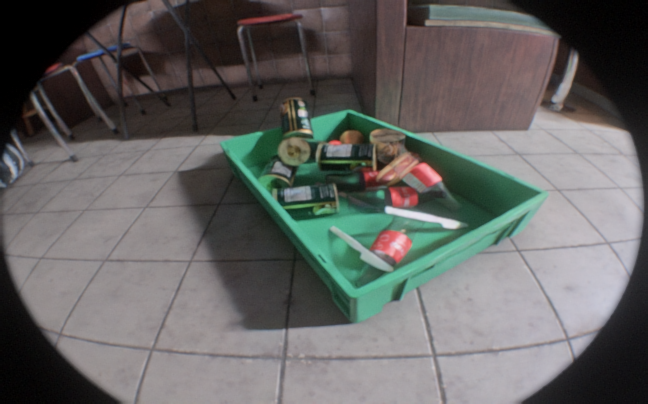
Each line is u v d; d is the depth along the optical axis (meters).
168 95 1.721
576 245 0.461
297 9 1.316
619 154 0.711
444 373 0.319
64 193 0.783
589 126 0.881
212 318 0.413
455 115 0.834
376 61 0.711
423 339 0.361
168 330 0.399
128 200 0.711
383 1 0.585
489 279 0.428
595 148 0.746
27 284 0.482
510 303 0.388
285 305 0.425
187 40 0.978
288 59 1.543
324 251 0.503
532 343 0.332
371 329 0.381
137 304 0.441
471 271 0.445
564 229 0.497
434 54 0.687
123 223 0.630
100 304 0.442
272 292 0.446
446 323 0.376
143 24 1.338
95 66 1.522
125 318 0.418
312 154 0.628
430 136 0.871
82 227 0.631
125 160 0.929
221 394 0.317
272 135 0.750
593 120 0.928
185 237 0.573
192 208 0.656
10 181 0.882
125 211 0.670
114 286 0.475
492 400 0.278
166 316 0.420
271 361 0.353
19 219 0.689
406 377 0.321
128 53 1.476
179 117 1.275
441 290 0.422
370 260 0.426
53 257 0.548
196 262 0.513
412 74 0.736
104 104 1.654
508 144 0.794
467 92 0.770
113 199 0.723
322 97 1.317
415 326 0.378
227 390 0.322
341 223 0.561
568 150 0.744
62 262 0.534
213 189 0.717
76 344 0.374
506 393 0.282
